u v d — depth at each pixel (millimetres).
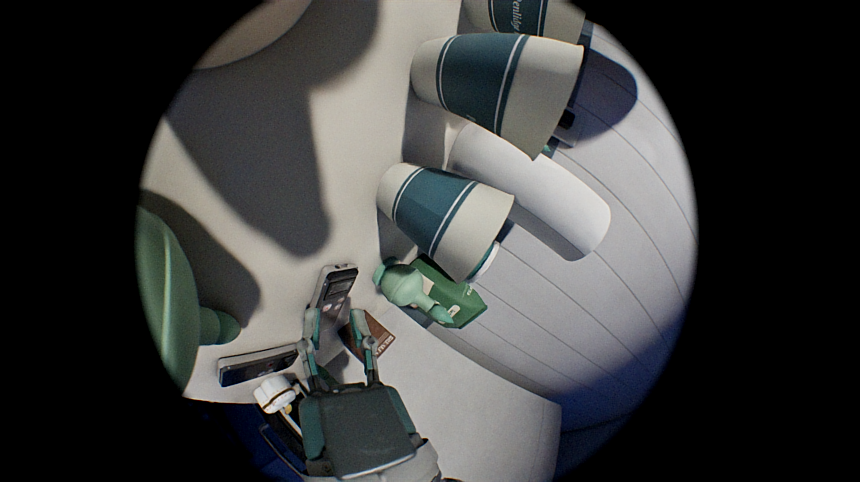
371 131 78
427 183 95
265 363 69
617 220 161
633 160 97
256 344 69
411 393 315
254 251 54
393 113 80
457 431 224
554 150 214
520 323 369
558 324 297
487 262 222
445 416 266
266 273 65
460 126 157
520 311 361
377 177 108
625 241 153
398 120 87
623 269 162
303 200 69
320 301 110
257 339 70
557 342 304
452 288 297
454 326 330
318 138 56
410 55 53
